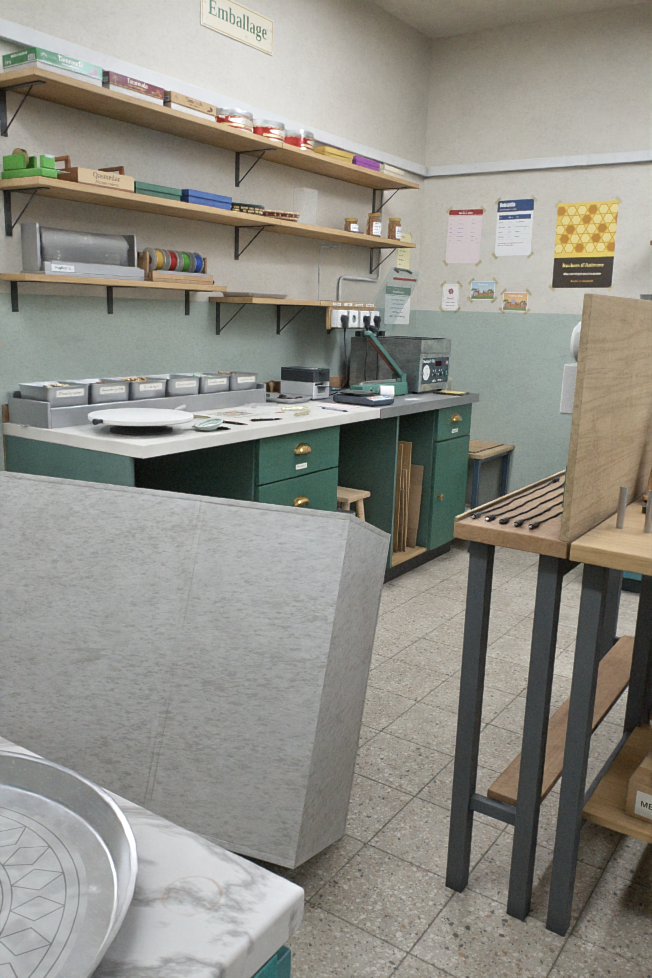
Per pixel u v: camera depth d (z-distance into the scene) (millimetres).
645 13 4048
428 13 4281
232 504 1937
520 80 4436
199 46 3224
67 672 2007
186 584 1940
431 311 4944
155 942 496
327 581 1825
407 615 3567
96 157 2898
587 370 1511
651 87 4085
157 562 1978
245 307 3680
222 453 2980
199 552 1945
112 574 2015
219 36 3305
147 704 1919
